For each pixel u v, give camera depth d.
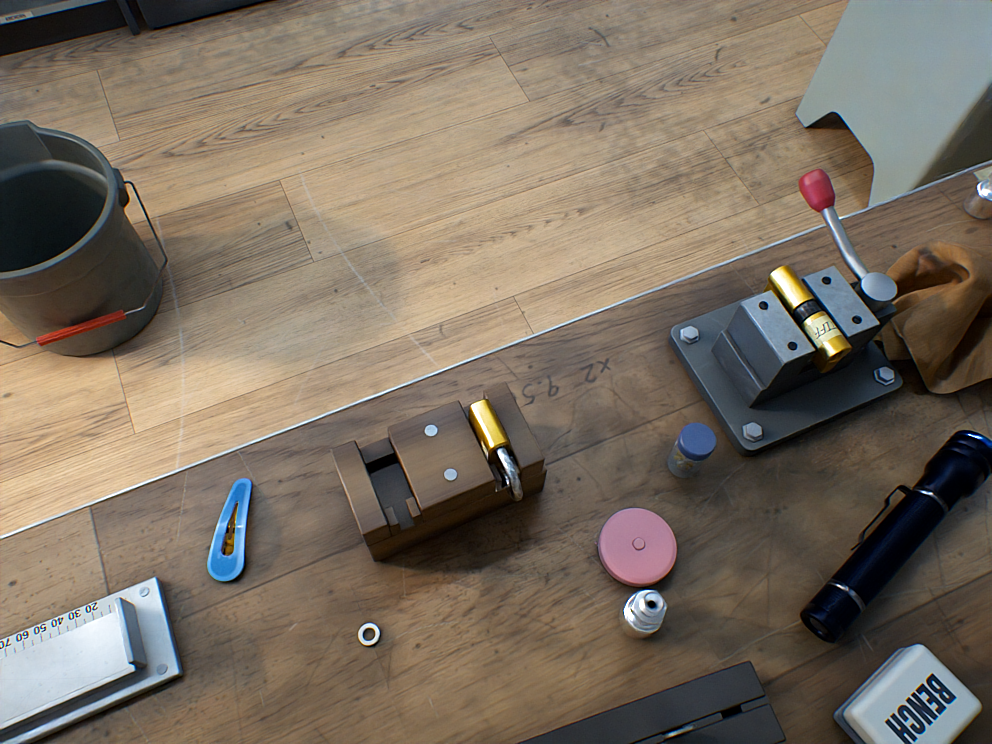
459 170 1.802
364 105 1.890
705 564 0.526
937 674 0.468
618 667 0.495
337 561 0.522
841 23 1.672
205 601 0.509
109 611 0.497
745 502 0.546
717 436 0.568
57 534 0.528
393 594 0.513
